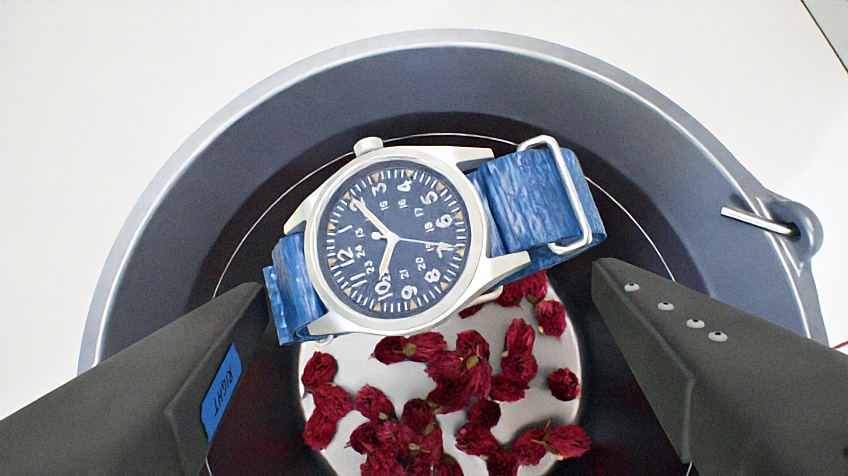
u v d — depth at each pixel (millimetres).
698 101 516
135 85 527
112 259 261
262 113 281
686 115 271
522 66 286
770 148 506
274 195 327
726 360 91
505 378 443
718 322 103
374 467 414
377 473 414
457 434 459
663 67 523
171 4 543
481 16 536
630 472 354
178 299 291
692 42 527
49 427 88
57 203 505
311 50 531
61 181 509
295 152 308
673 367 94
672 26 531
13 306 487
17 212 504
